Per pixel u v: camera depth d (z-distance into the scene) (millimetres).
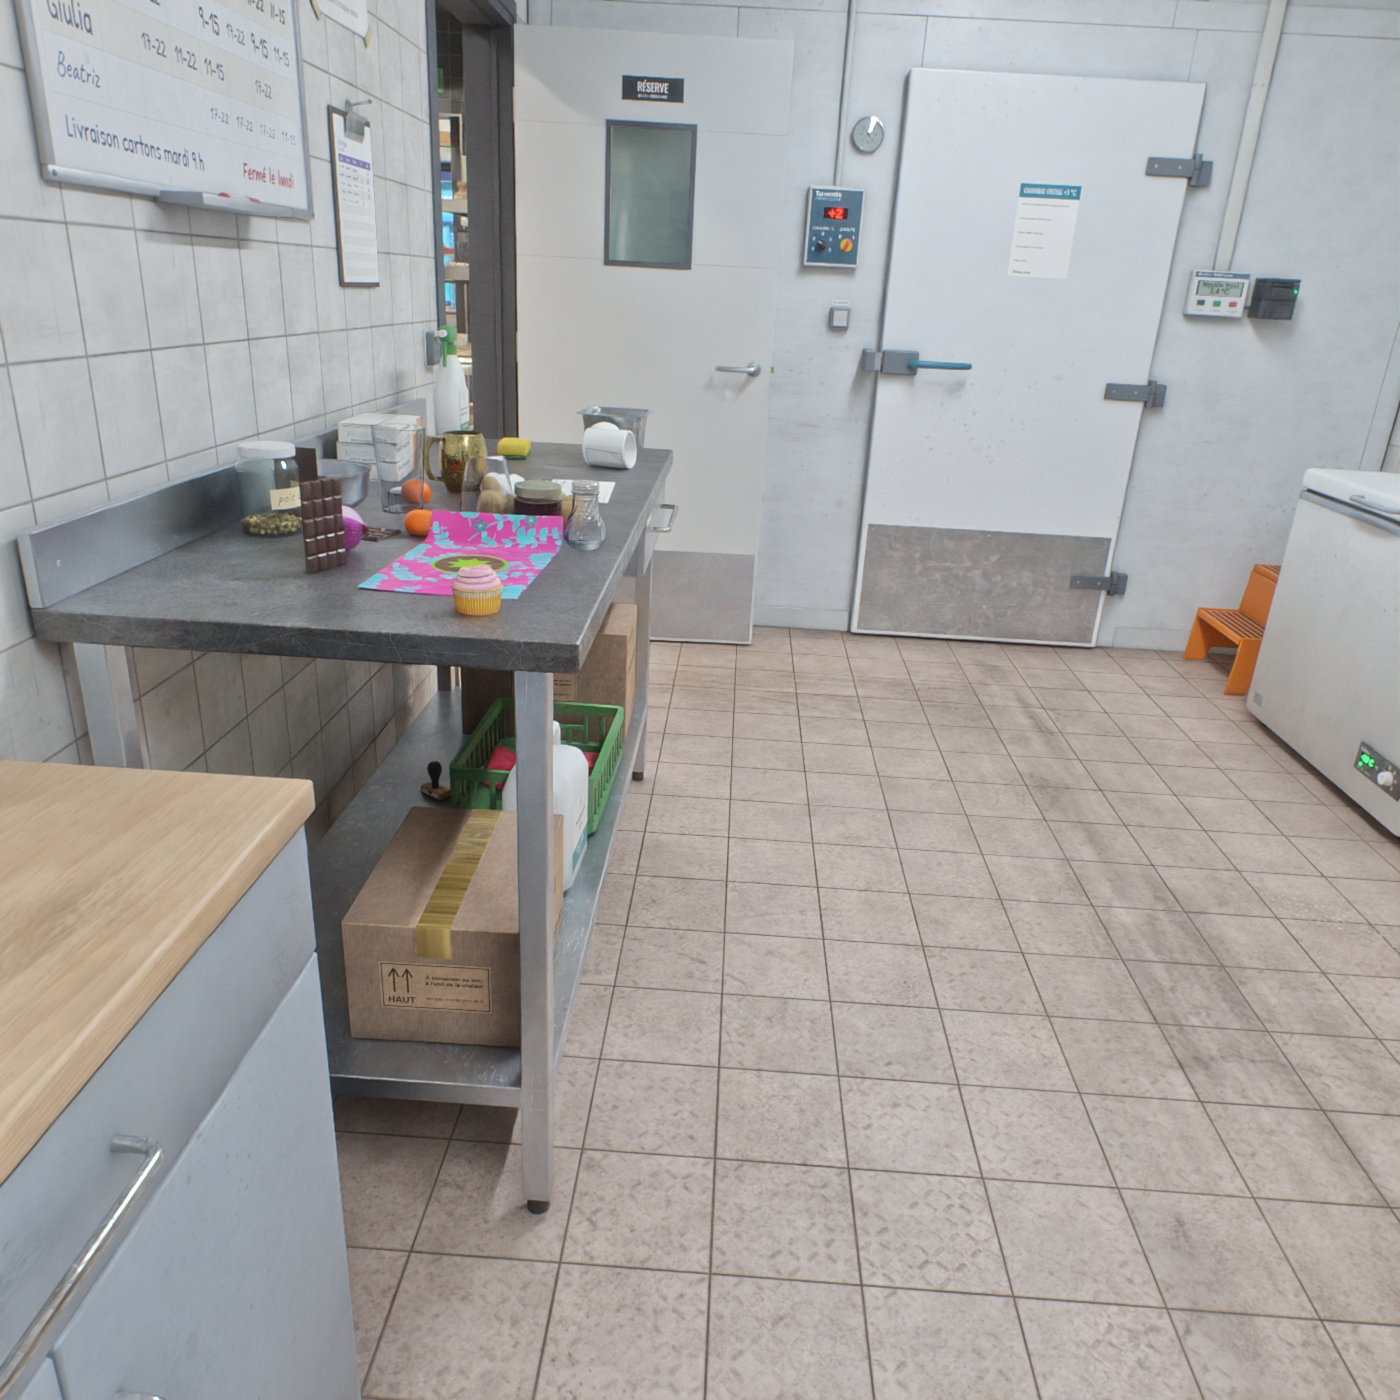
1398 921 2456
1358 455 4009
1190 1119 1819
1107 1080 1900
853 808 2853
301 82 1855
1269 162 3665
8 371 1183
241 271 1707
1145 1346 1417
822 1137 1737
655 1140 1713
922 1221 1590
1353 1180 1709
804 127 3688
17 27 1161
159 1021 686
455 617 1274
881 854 2626
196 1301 763
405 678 2712
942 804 2903
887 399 3944
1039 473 4019
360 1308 1410
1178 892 2528
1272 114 3612
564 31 3337
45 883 731
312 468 1652
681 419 3780
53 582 1236
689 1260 1505
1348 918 2457
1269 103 3600
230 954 782
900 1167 1686
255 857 796
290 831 858
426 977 1509
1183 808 2956
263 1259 878
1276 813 2957
